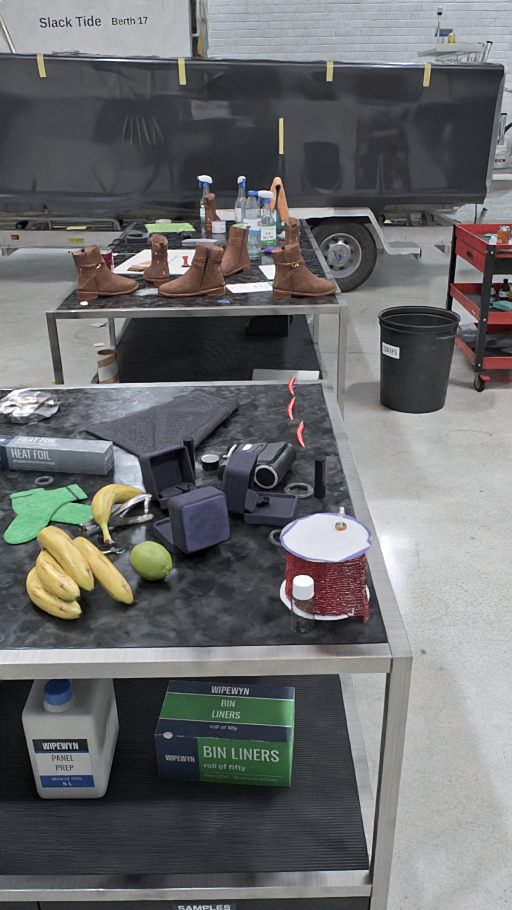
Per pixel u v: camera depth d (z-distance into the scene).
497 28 8.988
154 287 3.148
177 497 1.236
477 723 1.991
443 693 2.096
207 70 5.597
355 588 1.097
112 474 1.555
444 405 4.070
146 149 5.935
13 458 1.573
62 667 1.033
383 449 3.577
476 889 1.564
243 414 1.842
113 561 1.258
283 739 1.390
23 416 1.805
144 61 5.558
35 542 1.317
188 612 1.128
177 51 5.763
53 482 1.527
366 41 9.046
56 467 1.565
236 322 4.501
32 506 1.412
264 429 1.755
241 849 1.313
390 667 1.037
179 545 1.237
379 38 9.033
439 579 2.598
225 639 1.069
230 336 4.232
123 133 5.867
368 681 2.147
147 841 1.330
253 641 1.064
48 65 5.569
